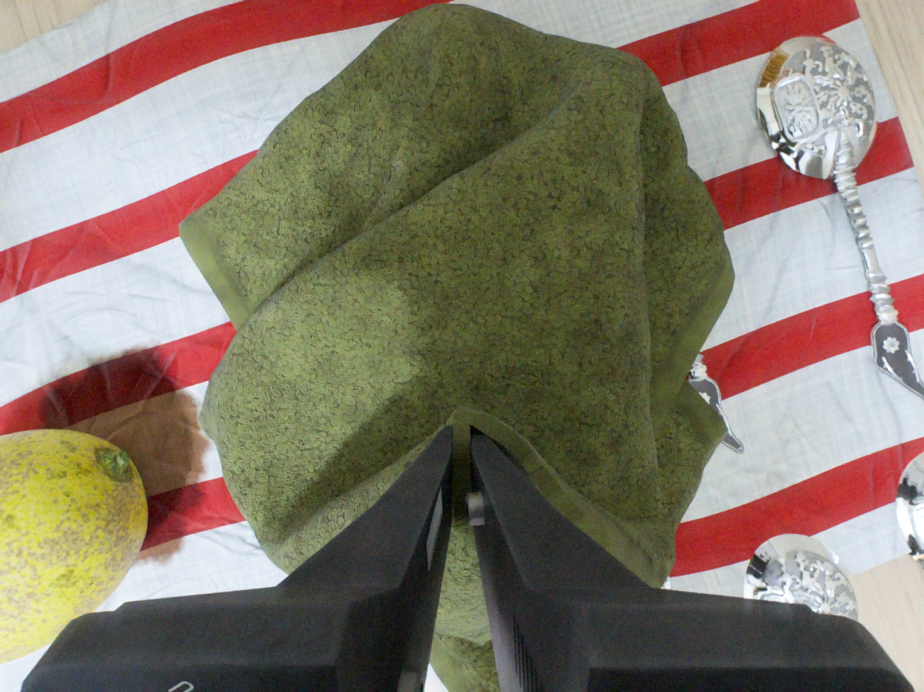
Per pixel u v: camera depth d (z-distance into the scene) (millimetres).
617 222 165
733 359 205
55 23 222
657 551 150
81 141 221
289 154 203
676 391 197
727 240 205
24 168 223
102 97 220
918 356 200
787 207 203
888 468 202
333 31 214
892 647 204
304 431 187
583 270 164
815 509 204
